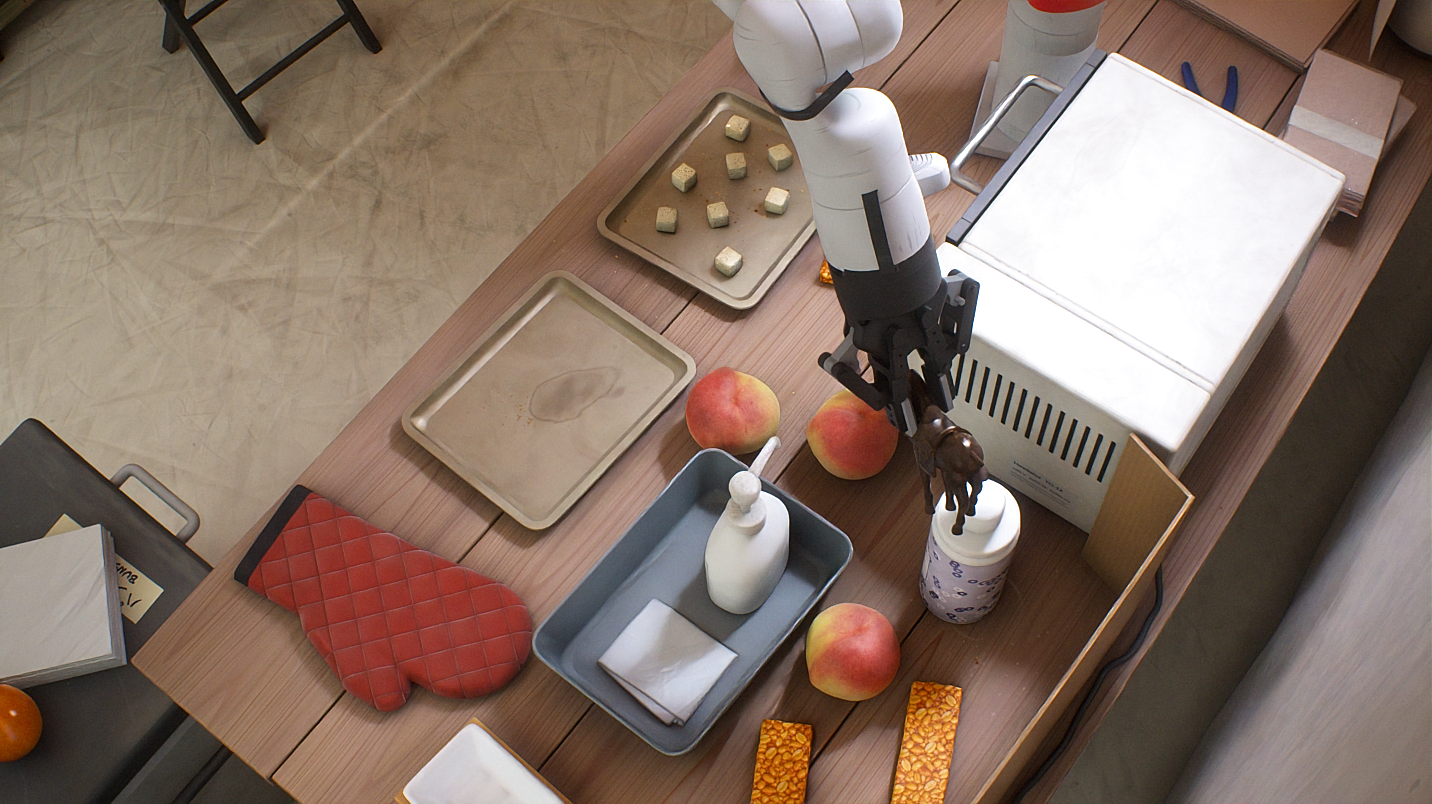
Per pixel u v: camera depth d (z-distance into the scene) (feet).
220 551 7.301
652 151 5.482
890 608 4.598
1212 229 4.336
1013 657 4.504
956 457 3.779
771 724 4.388
